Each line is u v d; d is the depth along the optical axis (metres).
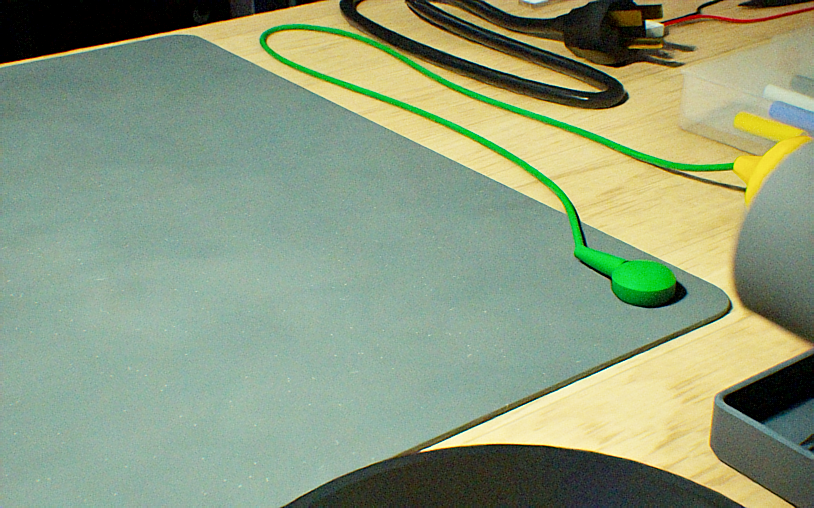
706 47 0.554
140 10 3.346
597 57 0.531
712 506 0.236
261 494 0.276
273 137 0.465
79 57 0.553
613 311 0.344
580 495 0.249
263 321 0.343
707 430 0.297
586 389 0.314
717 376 0.318
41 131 0.474
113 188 0.426
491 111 0.491
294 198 0.416
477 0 0.596
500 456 0.251
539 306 0.348
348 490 0.243
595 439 0.295
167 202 0.415
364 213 0.404
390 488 0.246
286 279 0.365
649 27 0.561
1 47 3.069
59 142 0.464
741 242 0.091
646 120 0.478
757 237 0.090
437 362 0.323
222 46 0.571
